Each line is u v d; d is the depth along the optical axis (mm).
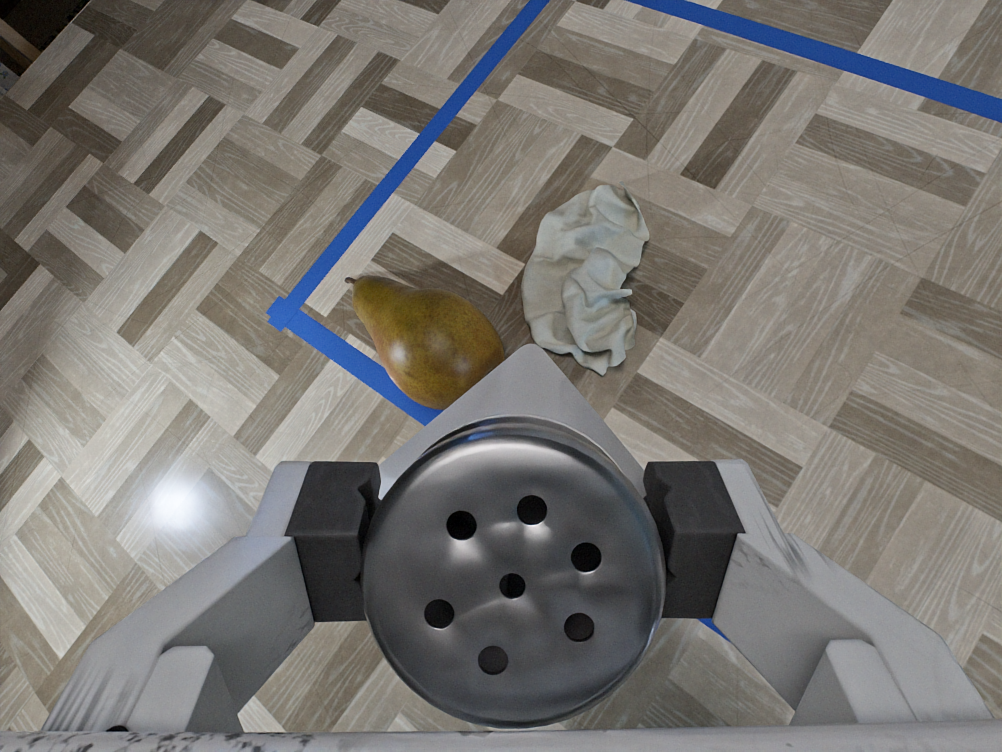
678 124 462
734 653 341
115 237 578
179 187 578
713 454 378
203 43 643
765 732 54
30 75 708
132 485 480
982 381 354
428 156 513
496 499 81
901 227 395
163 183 586
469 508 81
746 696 333
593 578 81
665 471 95
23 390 544
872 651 68
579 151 477
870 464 355
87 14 720
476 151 502
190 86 624
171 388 502
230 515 449
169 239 559
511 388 111
